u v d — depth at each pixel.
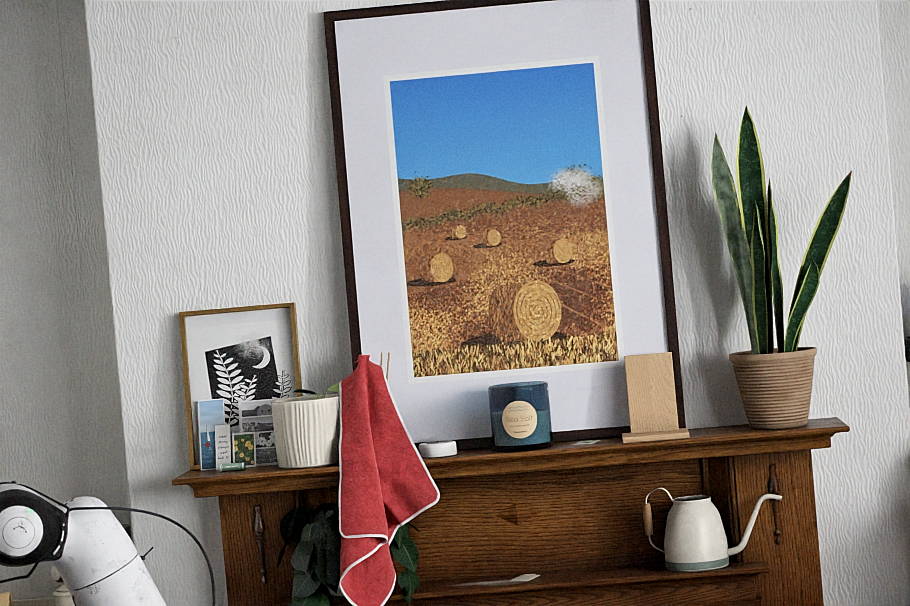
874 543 4.063
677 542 3.960
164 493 4.152
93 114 4.377
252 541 4.067
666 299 4.024
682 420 4.018
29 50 4.381
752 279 3.964
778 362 3.889
